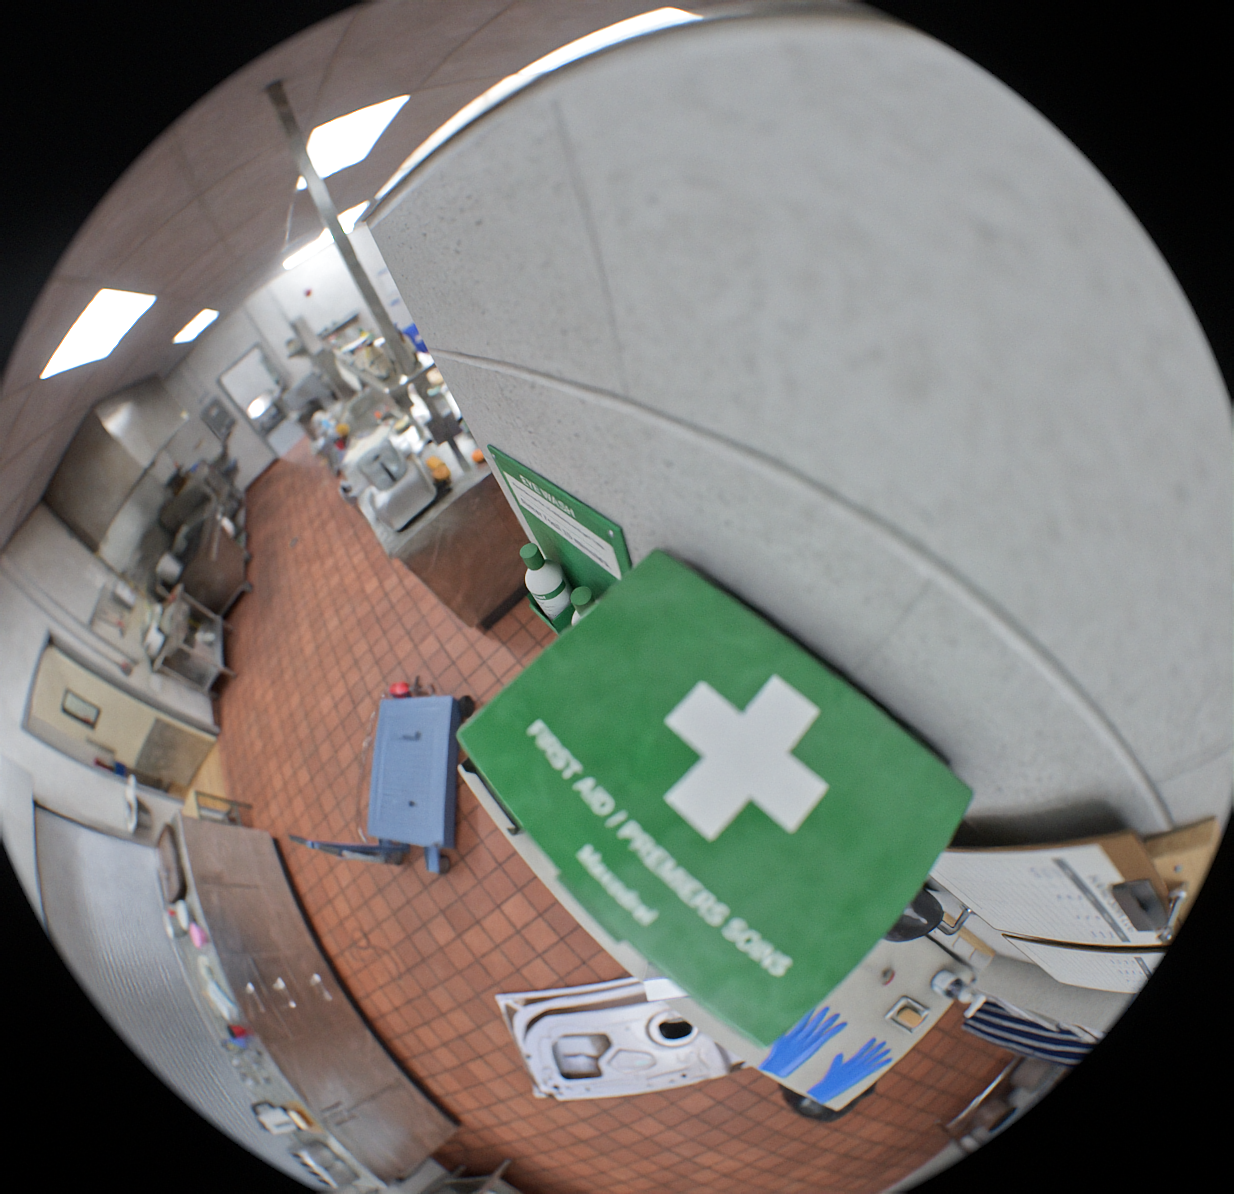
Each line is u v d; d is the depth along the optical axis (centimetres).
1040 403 5.6
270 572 340.0
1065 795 10.4
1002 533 9.6
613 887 18.6
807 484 16.9
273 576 333.7
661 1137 63.4
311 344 275.5
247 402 627.2
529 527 69.6
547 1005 116.5
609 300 16.8
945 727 18.6
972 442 8.8
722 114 5.2
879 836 16.6
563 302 19.1
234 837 141.5
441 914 152.2
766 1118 60.8
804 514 18.5
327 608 281.8
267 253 187.7
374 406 263.6
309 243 270.4
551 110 7.3
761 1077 80.3
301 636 273.4
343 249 73.9
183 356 272.4
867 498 14.5
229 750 229.4
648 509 31.4
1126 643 5.5
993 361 6.3
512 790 22.6
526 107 7.4
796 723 21.3
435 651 235.8
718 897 17.2
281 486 458.1
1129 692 5.6
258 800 200.5
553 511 49.4
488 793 98.2
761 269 10.2
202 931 70.0
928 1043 59.2
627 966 68.8
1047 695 10.4
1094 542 5.9
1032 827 13.9
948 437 9.5
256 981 73.8
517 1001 119.9
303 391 310.9
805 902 15.9
